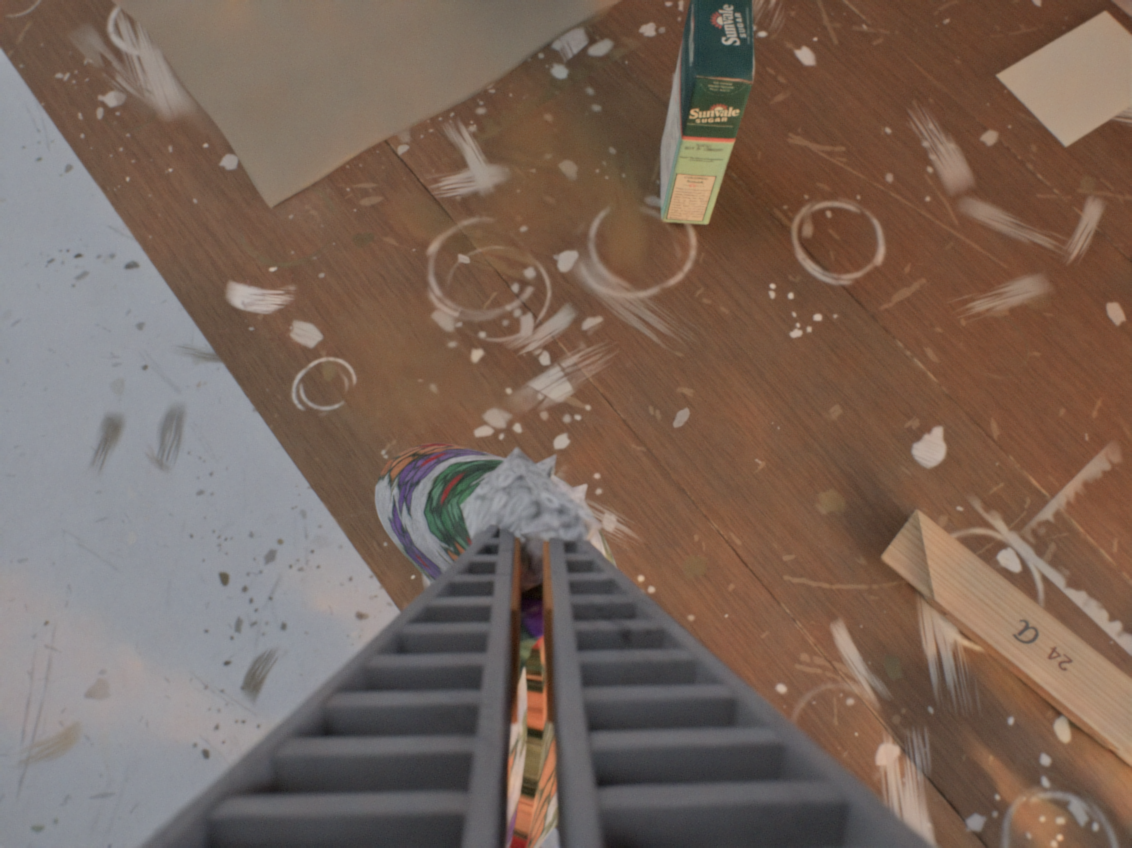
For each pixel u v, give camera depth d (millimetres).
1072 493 645
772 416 658
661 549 620
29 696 1384
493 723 93
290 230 697
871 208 724
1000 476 648
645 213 714
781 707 586
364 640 1434
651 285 692
